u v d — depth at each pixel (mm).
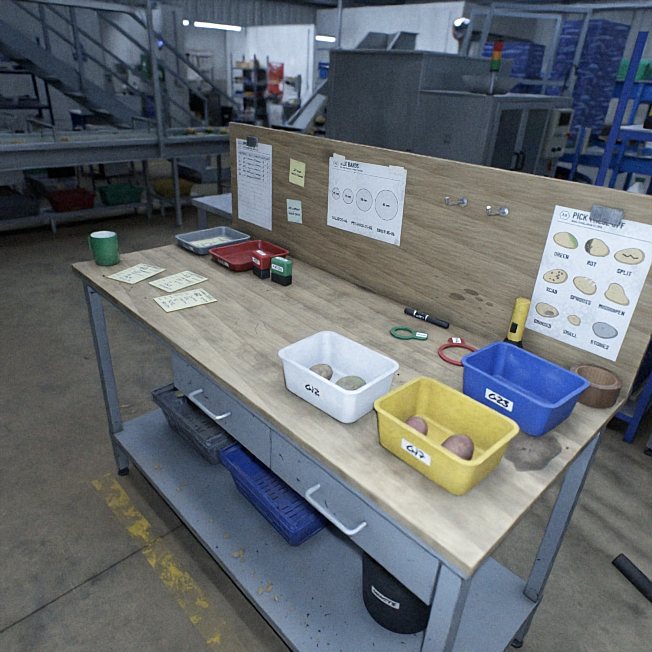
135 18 5728
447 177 1254
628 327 1047
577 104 5132
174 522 1832
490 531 747
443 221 1299
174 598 1572
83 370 2696
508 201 1158
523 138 4068
